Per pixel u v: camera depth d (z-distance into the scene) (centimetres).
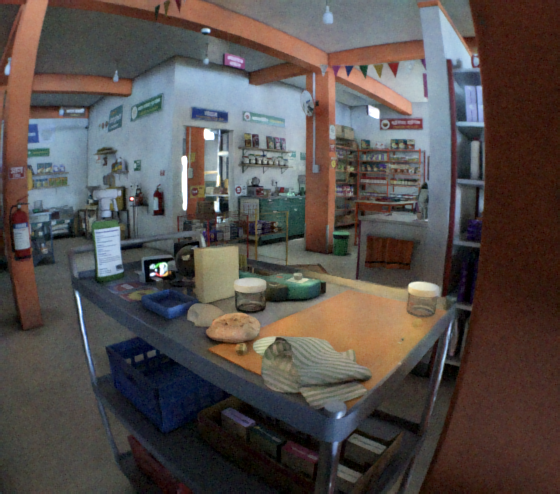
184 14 305.0
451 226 177.4
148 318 68.0
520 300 22.1
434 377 75.6
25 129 219.4
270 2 329.6
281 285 79.9
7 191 218.3
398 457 72.2
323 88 520.1
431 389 76.4
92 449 128.1
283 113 704.8
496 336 23.7
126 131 627.0
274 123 688.0
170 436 80.5
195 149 752.2
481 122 155.9
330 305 76.4
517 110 19.8
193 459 72.8
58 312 289.5
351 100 828.8
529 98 18.9
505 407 23.3
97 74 531.4
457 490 26.4
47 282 382.8
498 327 23.5
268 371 48.2
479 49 20.6
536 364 21.4
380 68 401.0
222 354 53.8
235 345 57.1
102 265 91.1
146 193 597.0
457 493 26.4
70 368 196.3
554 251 19.8
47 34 319.7
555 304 20.1
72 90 509.0
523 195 20.9
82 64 464.0
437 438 140.1
